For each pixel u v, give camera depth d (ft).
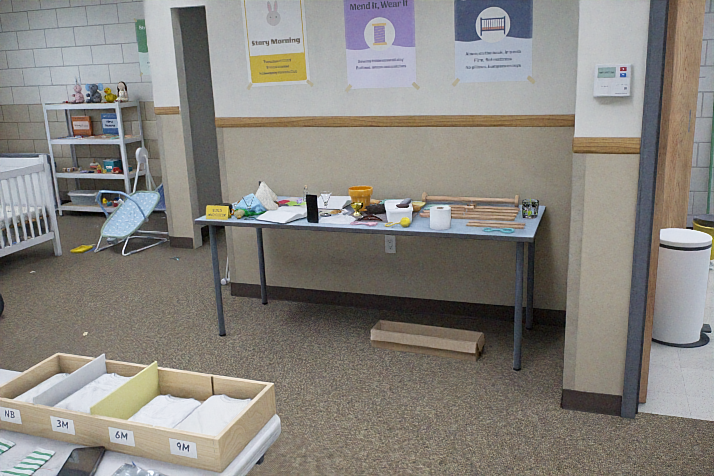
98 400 5.613
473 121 12.919
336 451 9.498
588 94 9.071
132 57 23.605
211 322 14.351
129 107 24.190
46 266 18.856
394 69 13.195
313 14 13.464
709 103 17.915
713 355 11.873
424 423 10.119
